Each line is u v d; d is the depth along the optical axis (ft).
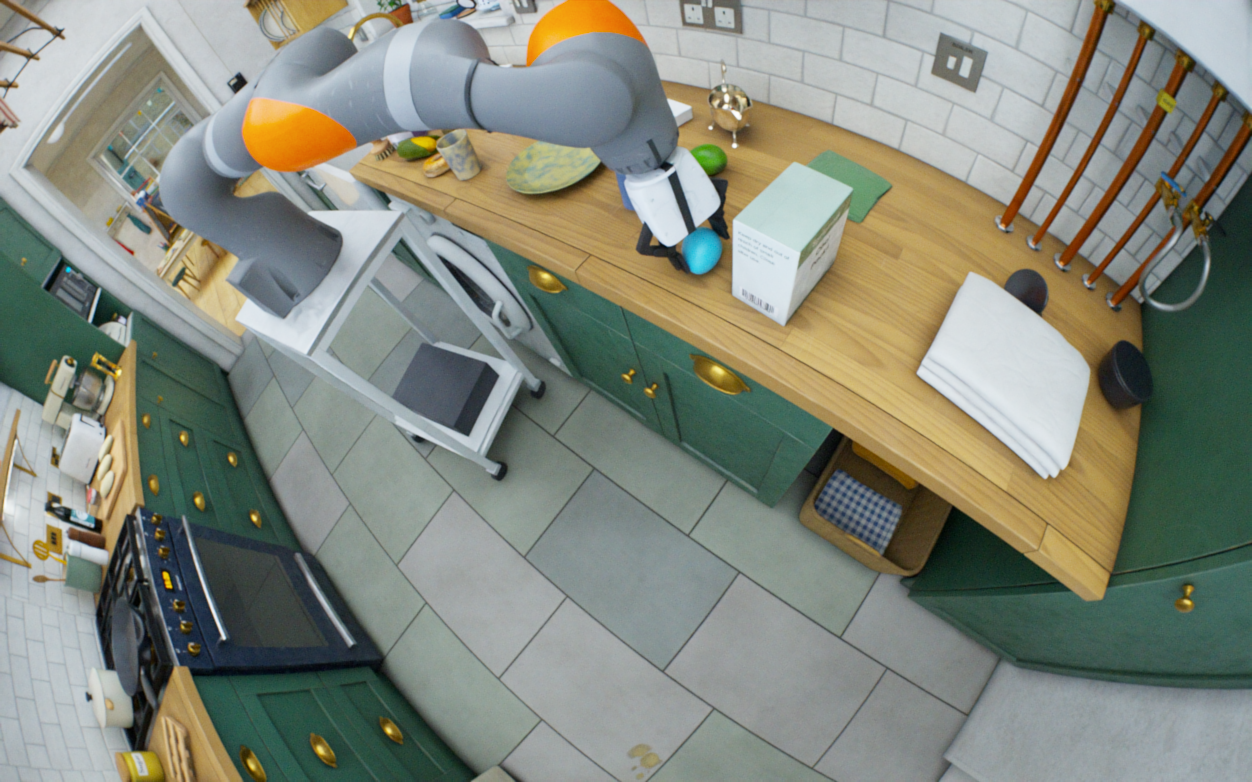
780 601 3.983
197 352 6.382
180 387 4.980
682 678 3.849
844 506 4.171
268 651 2.796
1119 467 1.224
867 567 3.918
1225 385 0.621
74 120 4.297
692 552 4.363
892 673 3.402
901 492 4.100
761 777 3.235
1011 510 1.340
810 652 3.704
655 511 4.615
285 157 1.187
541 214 2.480
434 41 1.020
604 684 3.950
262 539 4.317
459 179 2.848
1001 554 2.206
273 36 4.005
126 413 3.148
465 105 1.125
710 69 2.622
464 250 3.837
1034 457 1.312
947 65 1.486
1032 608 1.724
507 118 1.143
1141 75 0.627
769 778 3.213
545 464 5.066
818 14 1.761
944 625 3.454
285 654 2.960
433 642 4.408
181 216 1.562
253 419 6.550
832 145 2.328
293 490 5.677
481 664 4.226
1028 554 1.316
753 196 2.234
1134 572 0.918
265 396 6.702
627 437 5.011
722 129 2.546
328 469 5.693
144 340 4.619
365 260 2.522
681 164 1.549
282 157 1.182
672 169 1.508
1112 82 0.805
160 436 3.673
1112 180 1.183
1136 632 1.017
